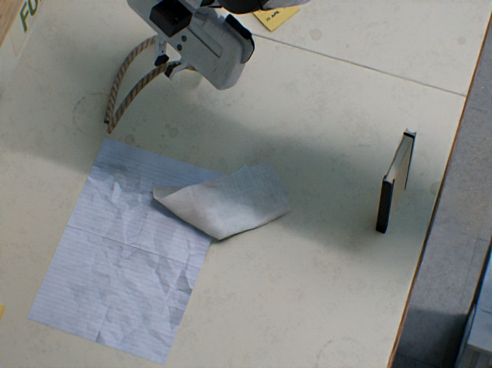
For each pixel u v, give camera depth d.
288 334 1.870
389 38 2.097
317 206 1.962
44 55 2.093
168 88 2.061
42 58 2.091
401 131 2.019
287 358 1.854
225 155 2.005
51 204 1.972
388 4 2.127
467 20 2.110
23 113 2.045
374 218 1.952
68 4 2.138
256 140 2.016
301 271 1.915
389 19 2.113
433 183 1.977
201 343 1.867
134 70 2.078
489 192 2.988
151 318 1.885
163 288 1.906
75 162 2.004
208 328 1.877
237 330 1.875
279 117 2.034
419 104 2.040
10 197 1.978
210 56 1.881
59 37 2.109
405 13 2.118
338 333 1.870
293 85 2.060
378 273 1.911
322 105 2.042
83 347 1.867
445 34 2.098
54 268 1.923
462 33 2.099
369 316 1.881
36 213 1.965
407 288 1.900
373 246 1.931
